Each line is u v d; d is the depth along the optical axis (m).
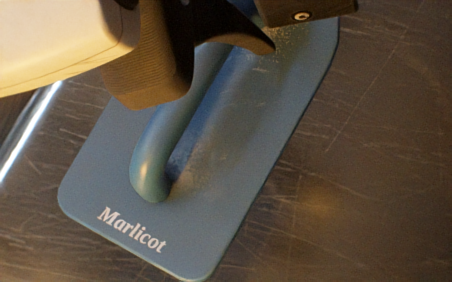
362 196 0.611
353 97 0.632
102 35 0.269
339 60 0.639
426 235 0.605
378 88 0.634
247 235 0.601
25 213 0.599
